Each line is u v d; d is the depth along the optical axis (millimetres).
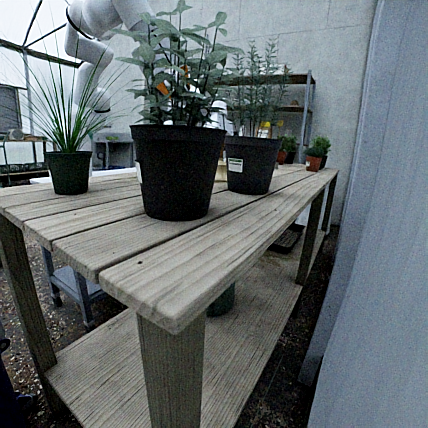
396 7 478
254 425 692
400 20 480
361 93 2449
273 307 1006
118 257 234
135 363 675
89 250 241
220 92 421
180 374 201
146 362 217
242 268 253
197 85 348
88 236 275
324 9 2413
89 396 552
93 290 1010
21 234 499
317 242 1770
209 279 210
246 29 2934
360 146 593
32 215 327
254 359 730
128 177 715
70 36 660
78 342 719
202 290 193
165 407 224
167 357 194
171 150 308
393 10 482
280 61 2825
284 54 2777
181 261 238
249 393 609
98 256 231
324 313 747
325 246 2256
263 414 729
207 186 359
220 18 268
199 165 330
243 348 775
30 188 499
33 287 542
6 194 434
